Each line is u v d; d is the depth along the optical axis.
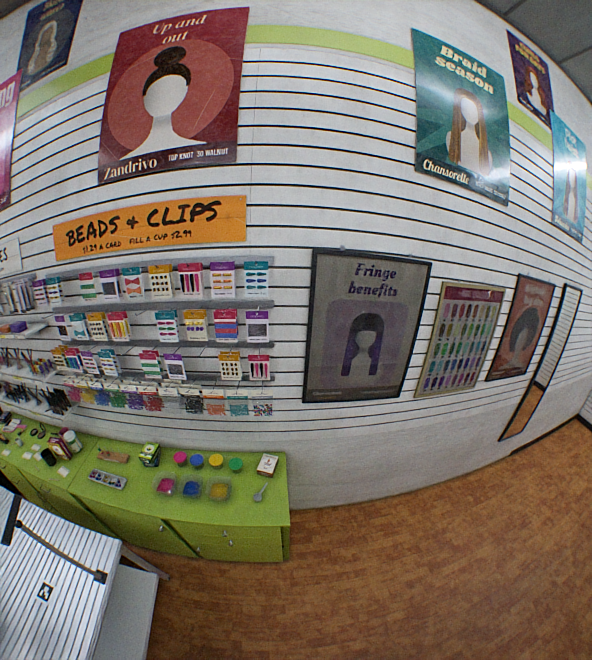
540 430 1.772
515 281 0.962
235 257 0.804
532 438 1.798
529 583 0.577
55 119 0.423
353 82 0.574
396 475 1.495
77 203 0.624
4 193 0.471
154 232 0.730
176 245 0.766
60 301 0.673
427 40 0.450
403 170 0.730
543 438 1.892
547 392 1.462
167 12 0.314
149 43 0.379
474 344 1.079
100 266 0.740
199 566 1.031
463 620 0.555
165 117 0.559
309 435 1.196
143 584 0.690
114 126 0.526
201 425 1.105
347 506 1.584
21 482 0.739
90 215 0.653
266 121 0.626
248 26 0.422
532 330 1.111
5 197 0.482
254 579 1.009
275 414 1.112
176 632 0.549
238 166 0.684
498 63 0.456
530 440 1.805
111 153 0.572
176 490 0.914
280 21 0.422
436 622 0.607
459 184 0.750
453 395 1.217
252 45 0.472
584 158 0.627
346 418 1.174
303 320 0.934
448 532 1.235
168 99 0.527
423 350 1.056
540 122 0.581
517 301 1.008
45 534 0.459
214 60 0.481
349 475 1.407
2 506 0.419
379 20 0.419
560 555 0.626
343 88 0.585
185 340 0.910
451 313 0.987
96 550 0.536
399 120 0.645
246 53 0.488
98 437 1.093
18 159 0.435
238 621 0.714
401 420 1.254
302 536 1.343
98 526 0.906
